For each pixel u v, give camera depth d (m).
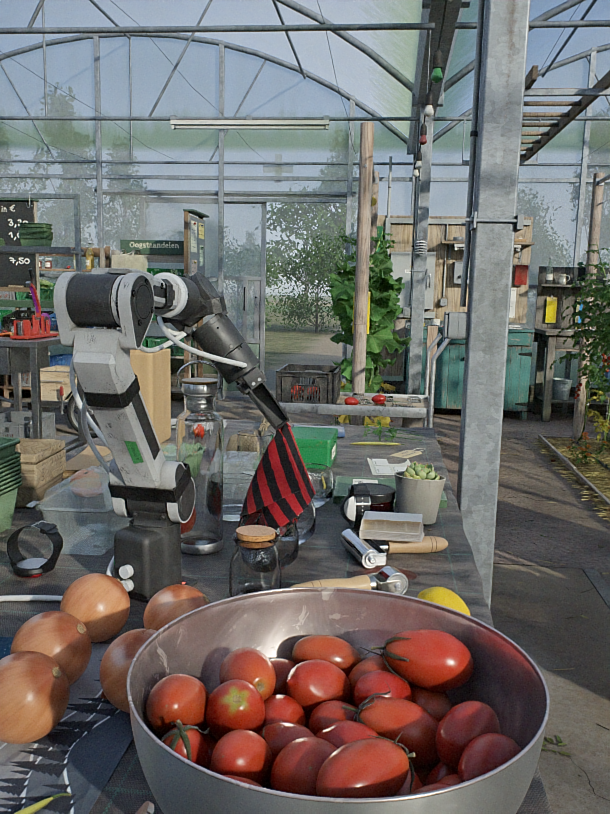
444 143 7.664
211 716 0.554
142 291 0.828
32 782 0.608
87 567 1.081
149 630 0.715
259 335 8.263
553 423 7.237
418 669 0.614
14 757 0.640
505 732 0.589
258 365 8.307
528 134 4.907
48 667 0.656
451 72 5.547
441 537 1.253
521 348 7.257
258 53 7.665
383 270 5.266
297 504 1.104
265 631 0.693
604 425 5.290
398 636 0.633
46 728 0.645
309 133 7.783
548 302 7.607
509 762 0.446
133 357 1.852
